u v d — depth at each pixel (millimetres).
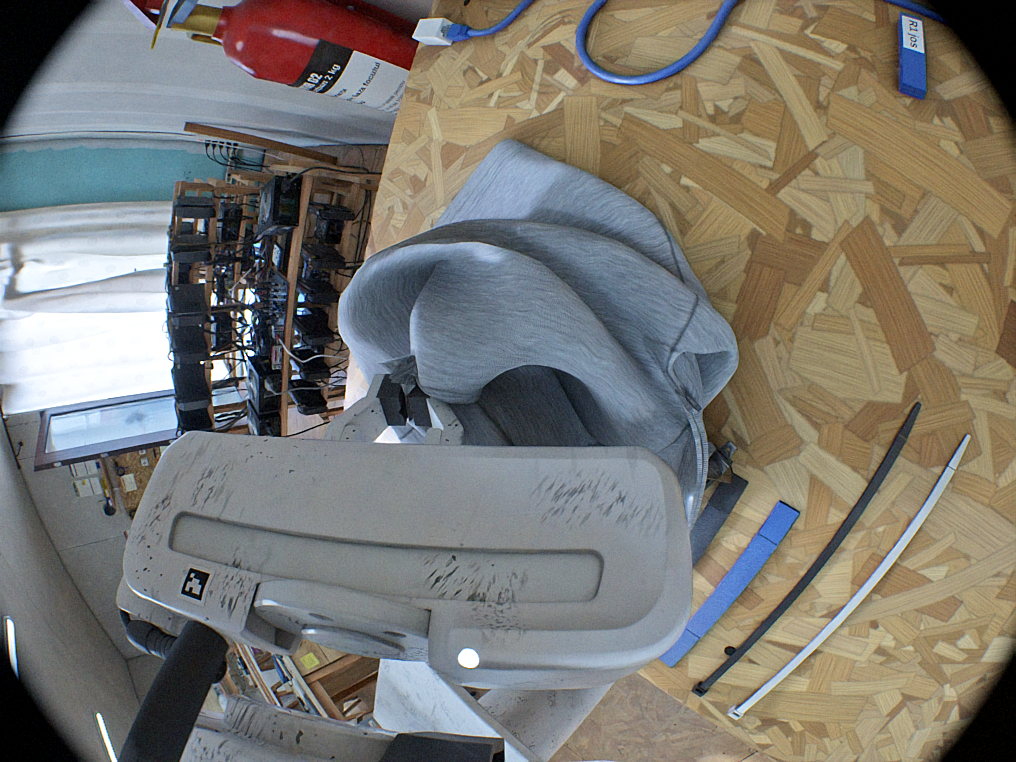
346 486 122
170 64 460
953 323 100
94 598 2718
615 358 137
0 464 1473
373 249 340
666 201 178
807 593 152
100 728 1415
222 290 1582
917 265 108
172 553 98
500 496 120
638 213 180
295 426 2669
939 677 95
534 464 128
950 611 99
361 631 91
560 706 417
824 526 147
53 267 1599
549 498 119
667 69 156
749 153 147
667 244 173
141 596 88
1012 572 76
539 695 424
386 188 319
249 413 1328
